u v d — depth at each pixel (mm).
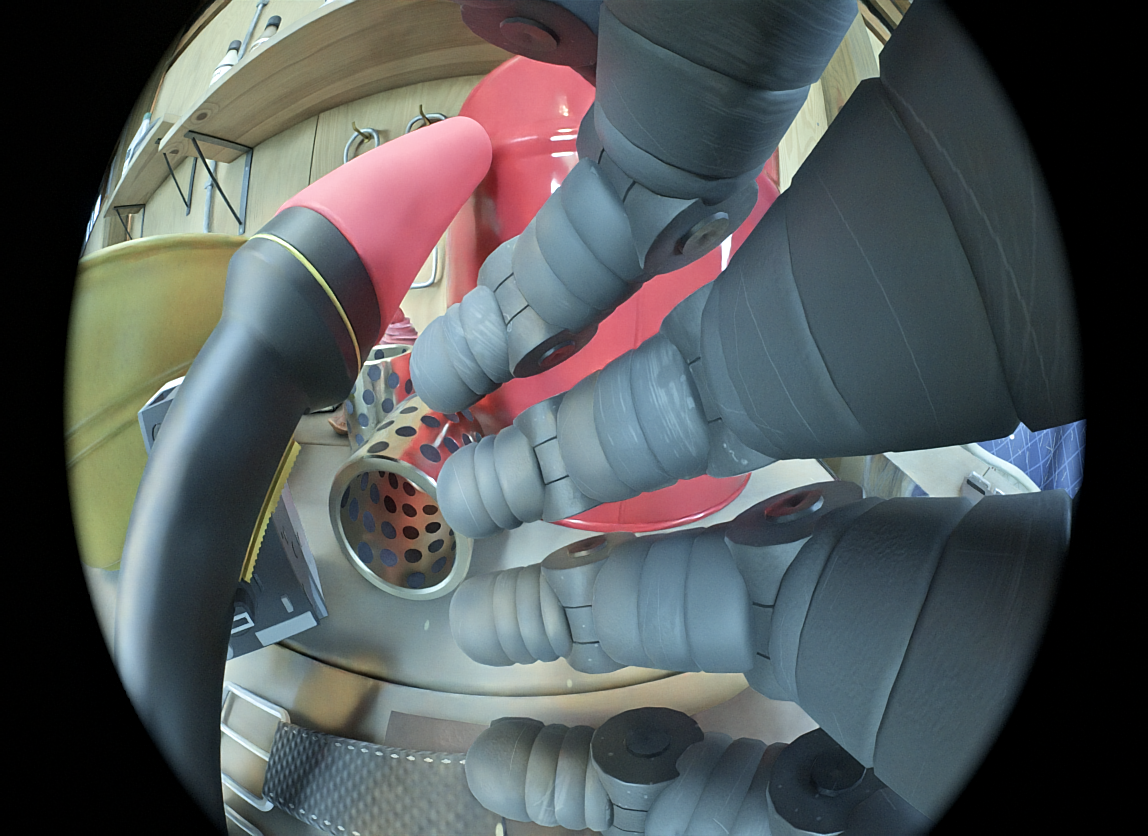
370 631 85
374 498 119
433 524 136
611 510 146
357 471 85
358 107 343
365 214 54
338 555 113
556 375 133
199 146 164
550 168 110
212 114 131
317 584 87
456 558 99
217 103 122
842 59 300
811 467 202
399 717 55
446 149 82
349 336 55
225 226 332
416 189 70
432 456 98
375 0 147
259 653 56
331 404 62
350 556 93
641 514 147
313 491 149
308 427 223
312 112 309
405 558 114
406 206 66
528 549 136
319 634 76
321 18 129
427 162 74
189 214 277
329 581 99
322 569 103
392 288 67
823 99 409
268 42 109
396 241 64
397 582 102
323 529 124
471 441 128
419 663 80
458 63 324
